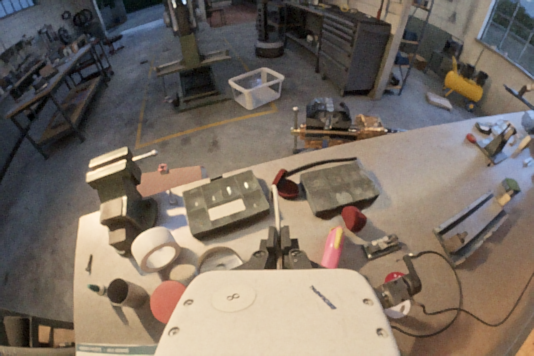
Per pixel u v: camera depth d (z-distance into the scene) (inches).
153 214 22.29
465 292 15.91
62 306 46.55
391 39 68.63
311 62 120.59
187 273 19.27
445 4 86.32
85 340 15.07
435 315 15.31
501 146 26.38
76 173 76.75
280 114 88.58
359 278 3.95
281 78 87.00
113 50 176.73
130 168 22.16
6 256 54.38
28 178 78.63
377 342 2.40
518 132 31.81
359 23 62.47
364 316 2.91
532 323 10.93
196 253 20.37
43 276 51.34
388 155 26.61
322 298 3.40
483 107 97.11
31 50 116.68
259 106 92.55
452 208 21.56
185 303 3.64
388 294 11.65
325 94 97.64
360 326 2.72
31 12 102.06
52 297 47.74
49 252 56.38
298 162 26.25
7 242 58.01
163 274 19.21
